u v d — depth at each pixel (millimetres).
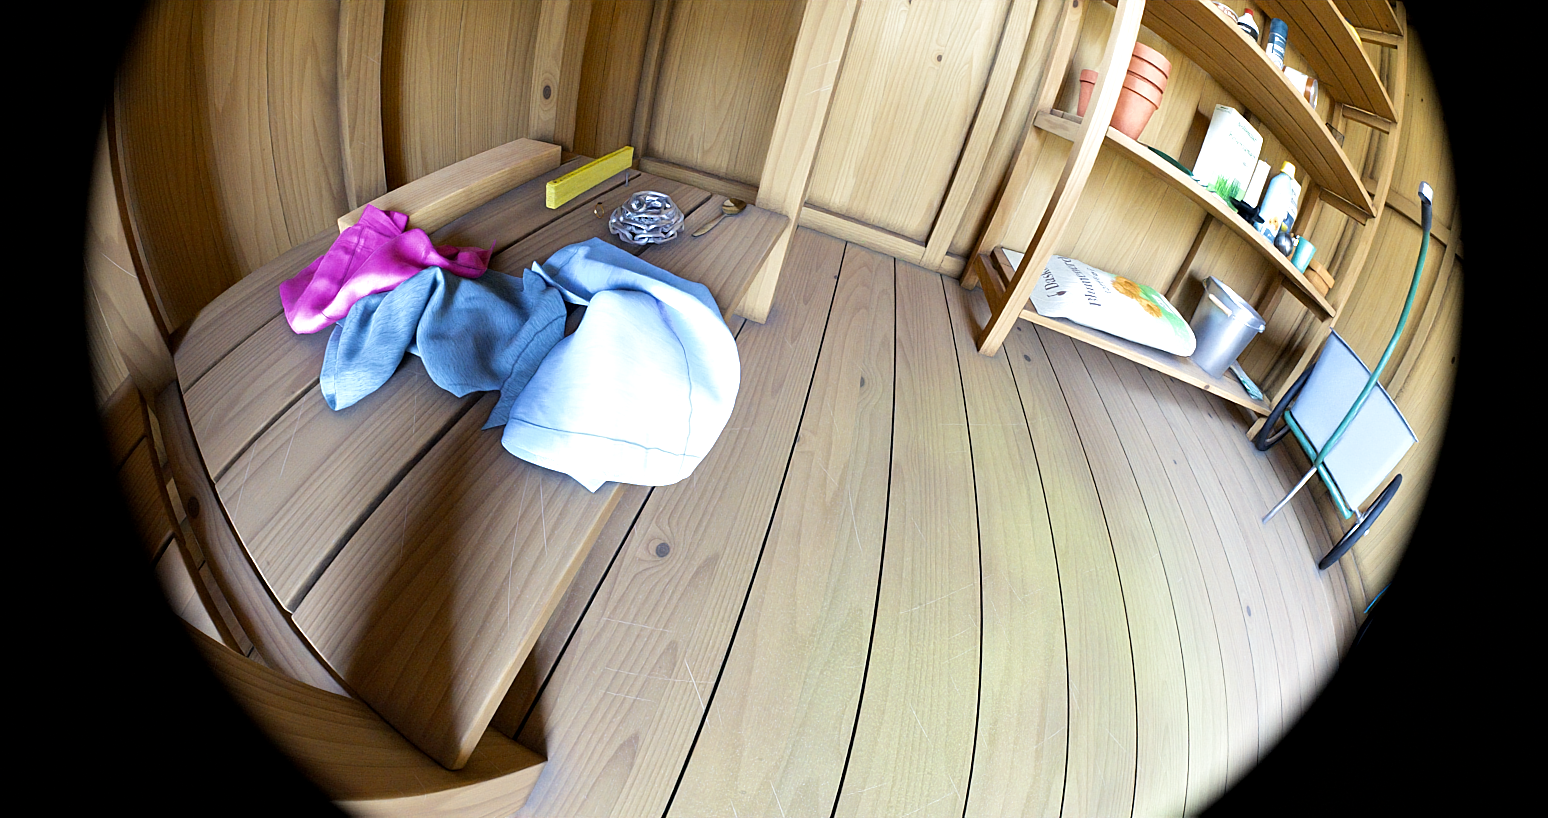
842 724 253
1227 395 735
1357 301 510
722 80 1138
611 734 204
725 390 342
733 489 491
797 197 673
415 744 55
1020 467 607
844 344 806
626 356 286
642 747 201
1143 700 206
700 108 1191
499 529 189
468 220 455
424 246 322
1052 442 672
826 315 877
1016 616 369
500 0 551
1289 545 358
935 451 613
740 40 1073
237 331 178
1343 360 343
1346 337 553
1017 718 241
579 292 392
